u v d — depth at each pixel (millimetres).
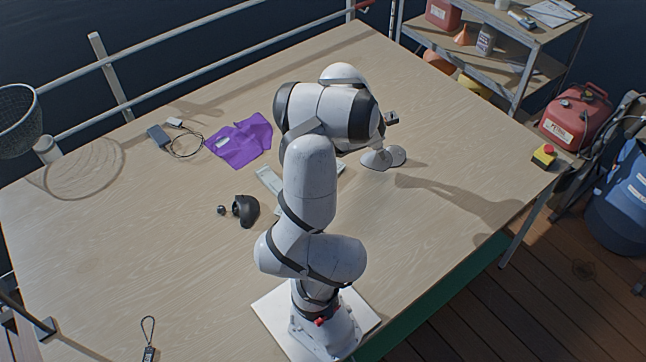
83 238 1429
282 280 1322
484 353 1988
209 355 1178
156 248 1401
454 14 2643
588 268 2246
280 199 880
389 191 1528
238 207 1447
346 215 1468
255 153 1648
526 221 1924
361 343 1196
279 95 858
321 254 927
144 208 1505
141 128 1767
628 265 2243
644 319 2039
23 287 1311
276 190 1513
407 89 1880
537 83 2405
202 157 1653
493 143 1665
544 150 1541
